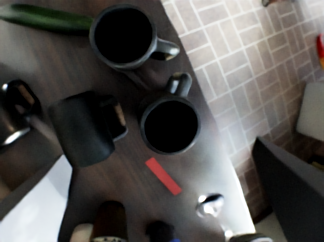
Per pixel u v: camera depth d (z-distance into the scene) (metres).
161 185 0.350
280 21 1.324
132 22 0.245
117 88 0.302
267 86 1.387
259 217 1.612
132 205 0.345
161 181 0.348
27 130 0.247
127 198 0.340
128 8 0.193
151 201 0.352
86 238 0.288
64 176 0.066
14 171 0.281
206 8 1.178
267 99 1.407
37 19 0.221
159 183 0.348
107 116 0.306
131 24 0.256
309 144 1.644
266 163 0.060
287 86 1.439
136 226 0.356
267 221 1.527
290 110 1.491
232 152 1.412
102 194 0.327
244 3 1.230
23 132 0.234
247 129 1.408
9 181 0.281
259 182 1.551
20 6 0.213
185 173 0.357
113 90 0.302
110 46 0.281
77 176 0.311
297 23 1.369
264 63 1.347
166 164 0.344
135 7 0.190
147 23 0.210
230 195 0.395
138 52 0.292
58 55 0.271
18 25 0.245
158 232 0.333
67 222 0.321
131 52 0.290
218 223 0.405
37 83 0.270
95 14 0.273
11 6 0.208
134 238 0.361
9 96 0.261
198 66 1.235
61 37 0.267
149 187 0.345
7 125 0.210
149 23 0.201
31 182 0.050
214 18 1.202
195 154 0.354
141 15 0.202
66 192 0.065
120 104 0.308
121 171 0.328
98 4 0.271
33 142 0.283
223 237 0.421
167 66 0.314
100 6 0.272
